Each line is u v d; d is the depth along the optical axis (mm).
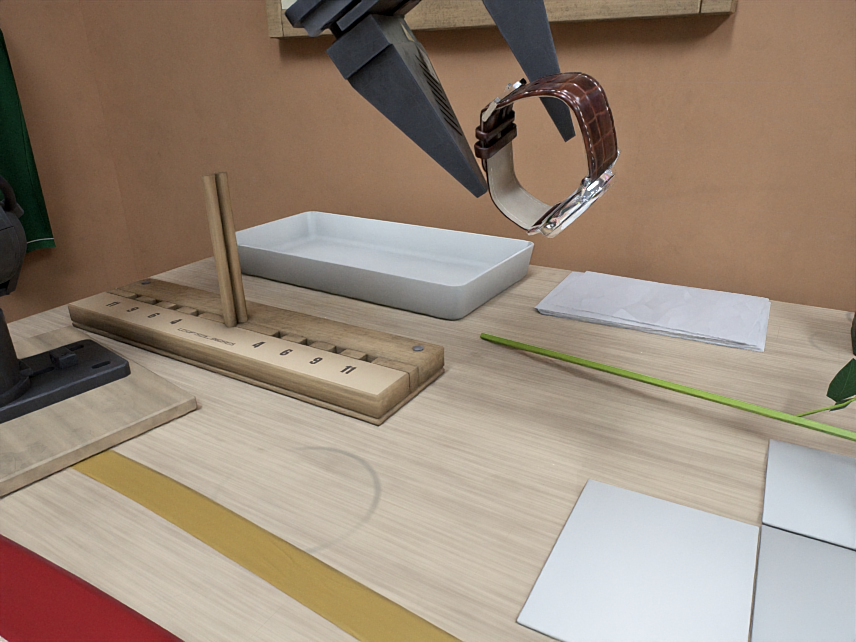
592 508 333
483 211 774
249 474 373
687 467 369
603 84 650
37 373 459
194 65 948
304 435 410
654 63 618
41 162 1031
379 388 418
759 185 606
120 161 1126
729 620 265
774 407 429
